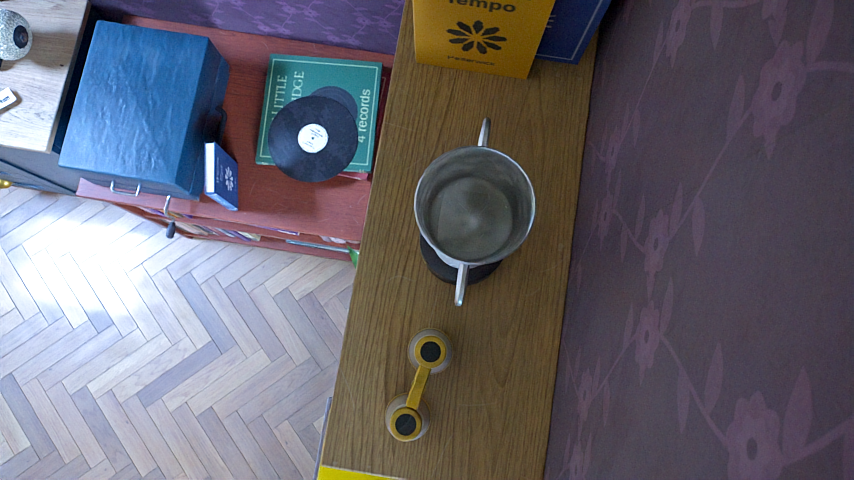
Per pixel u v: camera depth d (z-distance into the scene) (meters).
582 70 0.665
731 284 0.277
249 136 1.801
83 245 2.555
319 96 1.772
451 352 0.588
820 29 0.238
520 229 0.476
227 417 2.438
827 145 0.222
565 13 0.573
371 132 1.756
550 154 0.649
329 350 2.482
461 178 0.512
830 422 0.196
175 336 2.492
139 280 2.530
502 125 0.654
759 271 0.255
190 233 2.462
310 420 2.436
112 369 2.469
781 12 0.271
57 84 1.722
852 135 0.208
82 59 1.808
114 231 2.565
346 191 1.772
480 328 0.618
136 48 1.638
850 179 0.206
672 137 0.386
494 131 0.653
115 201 1.768
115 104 1.611
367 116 1.764
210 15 1.786
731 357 0.267
